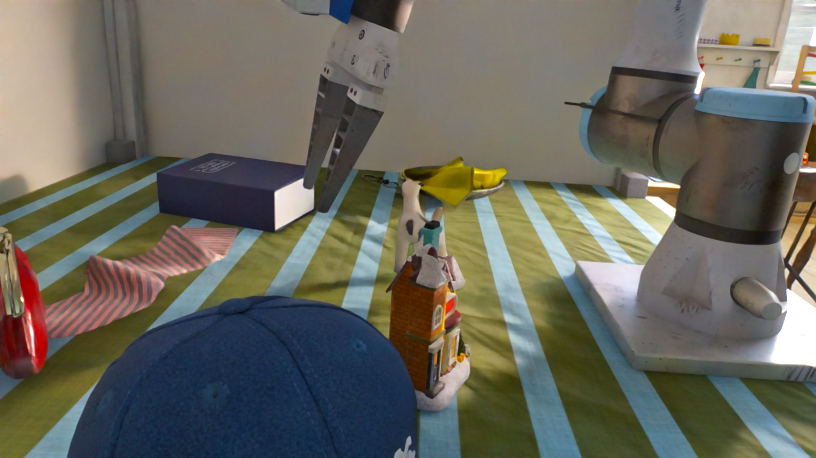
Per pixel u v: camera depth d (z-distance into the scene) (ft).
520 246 2.452
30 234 2.252
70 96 3.044
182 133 3.623
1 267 1.259
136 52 3.442
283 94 3.525
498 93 3.471
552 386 1.465
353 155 1.619
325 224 2.578
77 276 1.916
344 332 0.879
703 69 14.560
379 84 1.505
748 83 14.445
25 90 2.697
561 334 1.730
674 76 1.853
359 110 1.532
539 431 1.292
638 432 1.309
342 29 1.692
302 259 2.173
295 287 1.935
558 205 3.108
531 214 2.916
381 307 1.831
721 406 1.424
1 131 2.561
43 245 2.154
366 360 0.856
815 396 1.489
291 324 0.851
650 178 6.455
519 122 3.517
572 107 3.478
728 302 1.638
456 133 3.553
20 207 2.555
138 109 3.539
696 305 1.681
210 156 2.812
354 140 1.588
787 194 1.610
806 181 4.934
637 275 2.071
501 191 3.323
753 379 1.551
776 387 1.520
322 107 1.779
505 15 3.339
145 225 2.428
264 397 0.741
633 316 1.752
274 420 0.726
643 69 1.881
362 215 2.736
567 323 1.801
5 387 1.329
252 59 3.471
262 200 2.402
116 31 3.356
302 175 2.586
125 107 3.486
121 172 3.233
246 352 0.784
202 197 2.497
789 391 1.505
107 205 2.655
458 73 3.446
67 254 2.087
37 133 2.803
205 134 3.619
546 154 3.569
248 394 0.739
